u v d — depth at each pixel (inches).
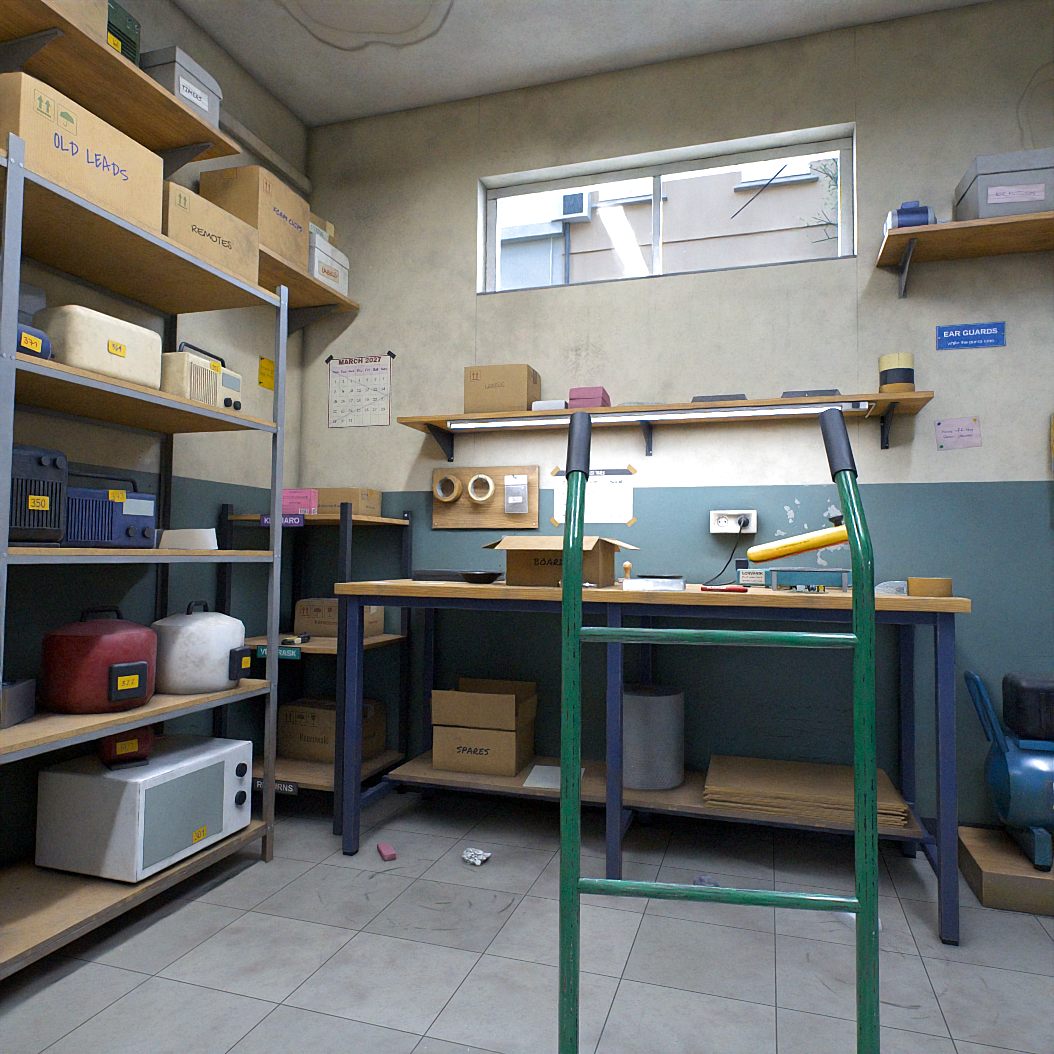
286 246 107.92
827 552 102.87
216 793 84.23
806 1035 59.80
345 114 127.53
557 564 92.96
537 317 117.15
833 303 104.15
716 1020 61.60
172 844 78.01
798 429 104.76
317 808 111.62
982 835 92.73
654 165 116.71
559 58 112.55
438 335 122.14
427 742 116.21
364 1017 61.48
